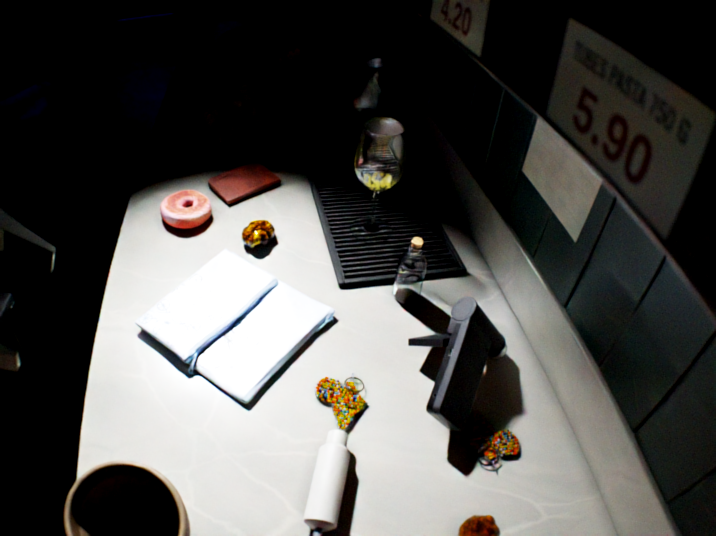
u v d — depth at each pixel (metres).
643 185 0.092
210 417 0.512
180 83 1.235
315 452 0.493
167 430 0.491
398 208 0.843
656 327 0.397
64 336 1.636
